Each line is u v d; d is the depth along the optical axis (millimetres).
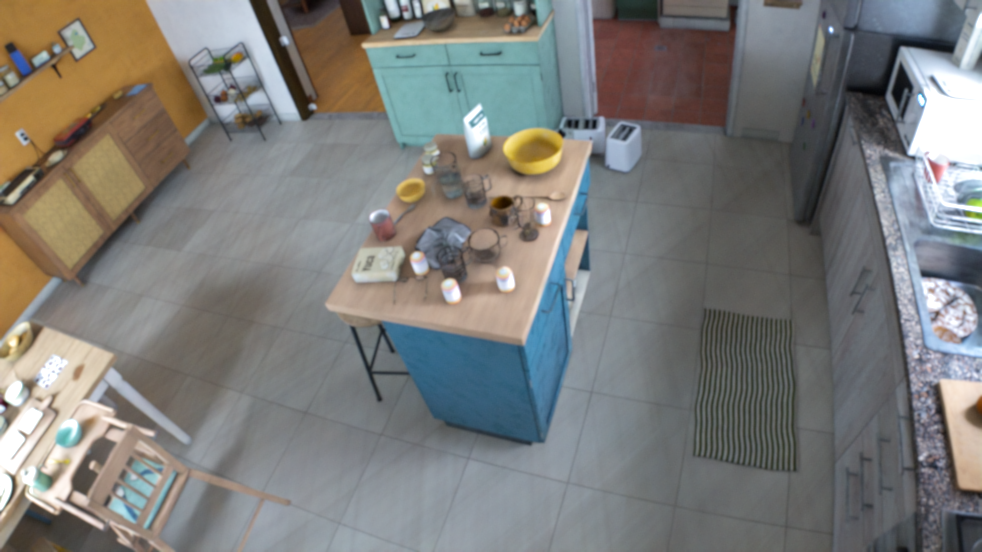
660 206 3174
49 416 1912
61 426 1814
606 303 2771
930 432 1156
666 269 2847
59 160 3379
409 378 2681
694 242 2938
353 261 1971
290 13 7187
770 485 2008
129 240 4039
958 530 965
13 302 3506
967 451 1081
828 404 2173
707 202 3129
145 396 2903
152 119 4057
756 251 2816
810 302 2535
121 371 3074
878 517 1352
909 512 1166
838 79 2172
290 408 2683
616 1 5088
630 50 4560
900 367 1416
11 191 3128
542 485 2204
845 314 2049
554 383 2259
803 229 2856
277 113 4783
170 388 2911
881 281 1677
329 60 5602
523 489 2207
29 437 1855
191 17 4162
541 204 1864
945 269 1587
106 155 3724
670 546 1940
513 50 3118
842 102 2245
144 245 3939
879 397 1545
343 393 2689
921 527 1024
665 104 3896
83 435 1821
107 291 3648
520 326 1641
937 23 1792
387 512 2237
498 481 2250
